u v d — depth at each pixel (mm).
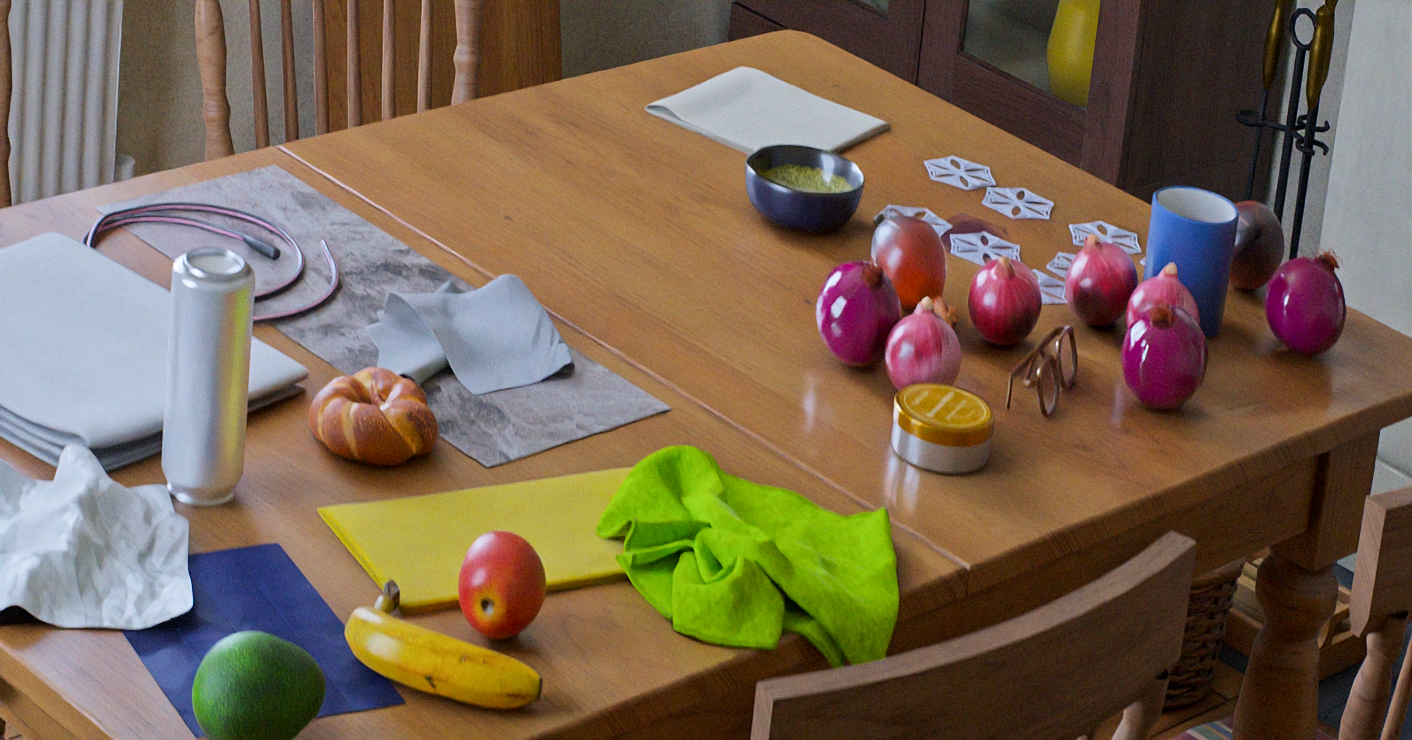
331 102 5117
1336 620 4776
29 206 3390
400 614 2818
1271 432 3337
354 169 3575
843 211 3574
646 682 2780
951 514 3100
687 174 3683
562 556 2925
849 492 3112
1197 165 5469
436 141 3667
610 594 2894
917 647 3095
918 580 2987
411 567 2873
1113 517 3154
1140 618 2679
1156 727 4651
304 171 3553
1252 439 3318
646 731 2866
